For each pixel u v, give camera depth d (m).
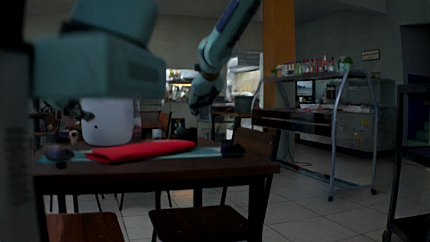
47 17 6.973
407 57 5.404
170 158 1.208
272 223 2.688
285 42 4.960
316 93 7.973
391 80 5.489
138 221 2.724
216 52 1.044
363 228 2.434
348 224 2.556
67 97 0.414
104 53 0.405
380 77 5.949
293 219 2.762
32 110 5.421
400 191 3.366
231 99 6.208
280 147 5.037
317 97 7.941
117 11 0.531
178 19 7.884
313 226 2.575
